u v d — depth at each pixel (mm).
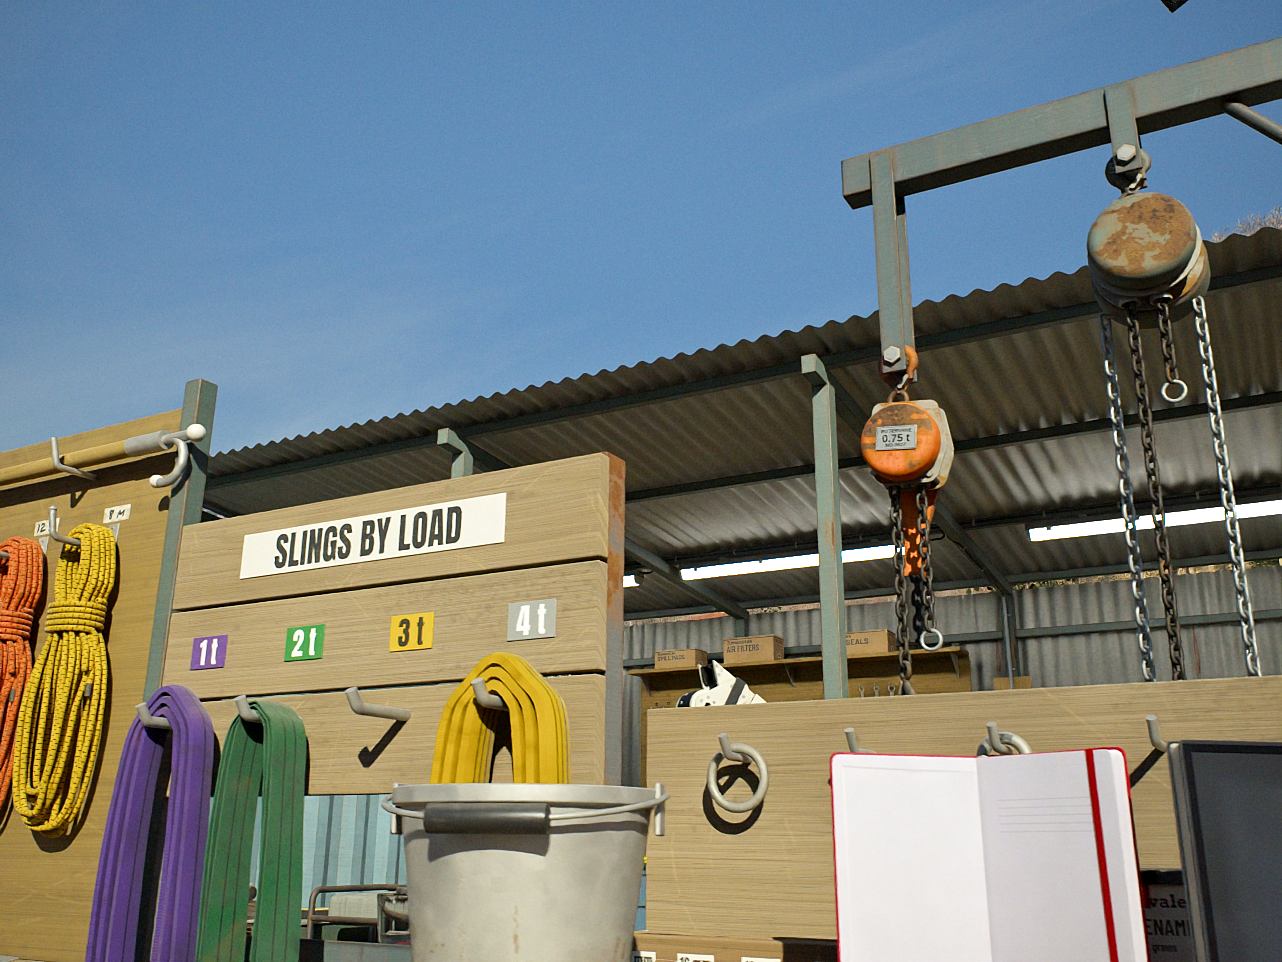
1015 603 5907
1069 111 1735
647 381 4061
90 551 1986
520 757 1365
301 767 1578
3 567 2115
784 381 4044
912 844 921
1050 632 5730
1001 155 1774
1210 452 4398
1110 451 4454
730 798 1361
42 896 1911
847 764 927
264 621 1740
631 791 885
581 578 1481
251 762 1604
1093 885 847
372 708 1494
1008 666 5739
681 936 1162
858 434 4127
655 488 5005
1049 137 1739
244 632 1755
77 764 1907
